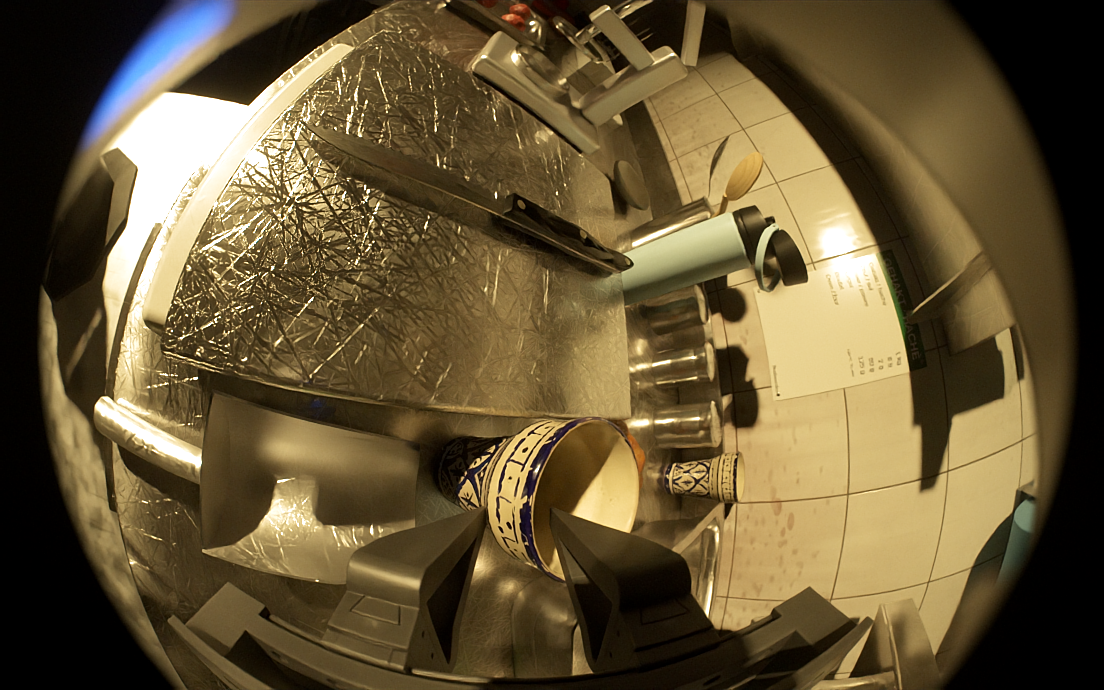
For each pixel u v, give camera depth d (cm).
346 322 9.4
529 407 15.2
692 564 31.6
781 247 22.9
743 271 48.2
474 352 13.5
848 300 32.9
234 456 8.5
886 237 27.4
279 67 48.2
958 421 13.9
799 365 38.0
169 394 5.9
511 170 18.1
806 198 39.5
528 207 16.1
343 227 9.6
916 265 22.9
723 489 33.4
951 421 15.1
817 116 35.9
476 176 15.6
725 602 33.7
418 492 16.8
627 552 6.5
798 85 37.7
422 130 13.1
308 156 8.3
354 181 10.1
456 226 14.0
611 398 20.7
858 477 26.1
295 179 7.9
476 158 15.9
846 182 32.9
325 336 8.7
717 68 56.0
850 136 29.4
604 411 19.8
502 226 16.4
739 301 48.0
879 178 26.4
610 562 6.0
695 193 58.3
